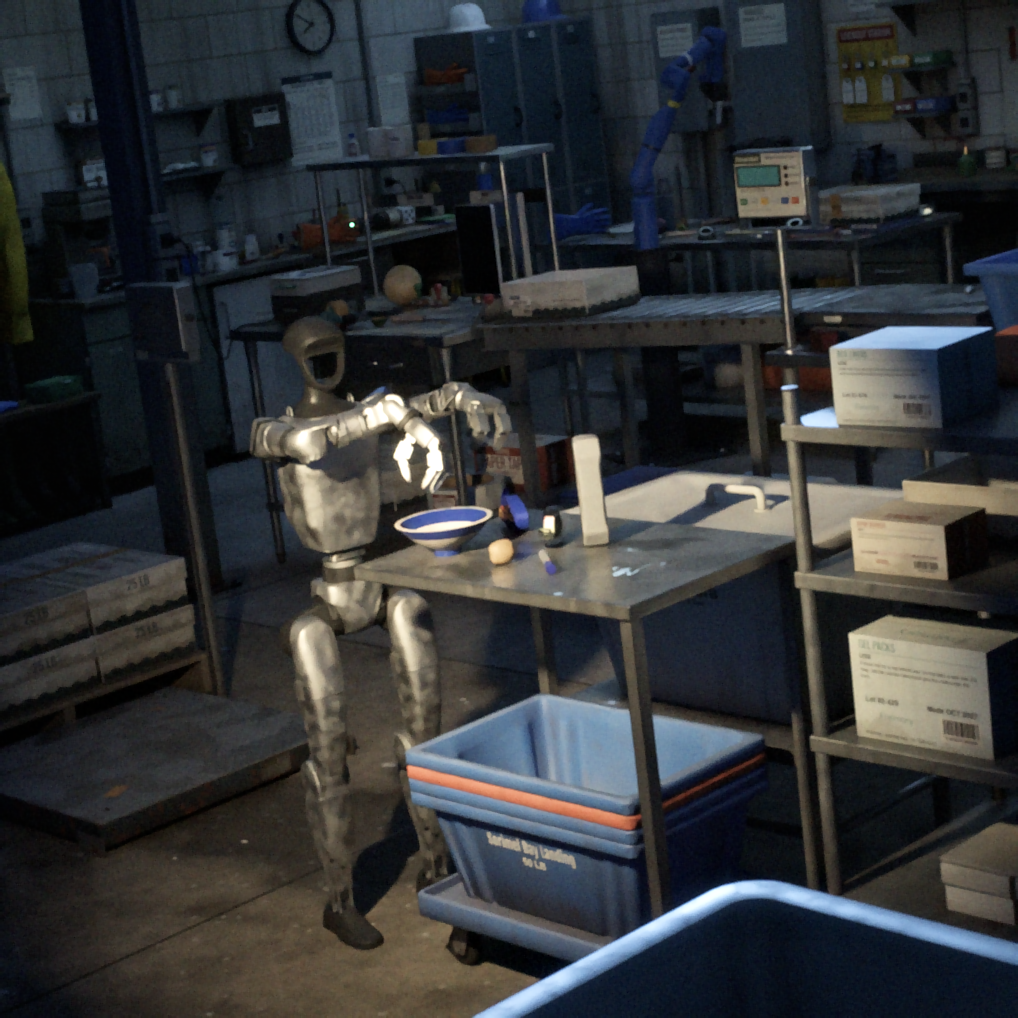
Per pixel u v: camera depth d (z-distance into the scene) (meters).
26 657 6.238
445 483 7.775
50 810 5.583
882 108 11.160
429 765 4.411
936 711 4.004
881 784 5.286
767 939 1.988
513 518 4.577
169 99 10.479
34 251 10.036
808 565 4.097
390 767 5.835
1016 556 4.034
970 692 3.940
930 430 3.841
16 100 10.033
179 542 7.870
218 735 6.001
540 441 7.876
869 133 11.265
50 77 10.153
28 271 10.148
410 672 4.730
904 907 4.150
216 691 6.546
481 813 4.330
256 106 10.883
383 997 4.463
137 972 4.732
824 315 6.327
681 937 1.936
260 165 11.035
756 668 4.496
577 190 11.989
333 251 10.527
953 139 10.918
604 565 4.168
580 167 11.991
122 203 7.626
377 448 4.655
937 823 4.701
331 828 4.712
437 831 4.868
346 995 4.494
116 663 6.458
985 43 10.662
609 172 12.597
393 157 7.953
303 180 11.234
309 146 11.239
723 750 4.240
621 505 4.797
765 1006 2.004
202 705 6.291
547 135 11.797
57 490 9.672
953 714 3.978
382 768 5.835
